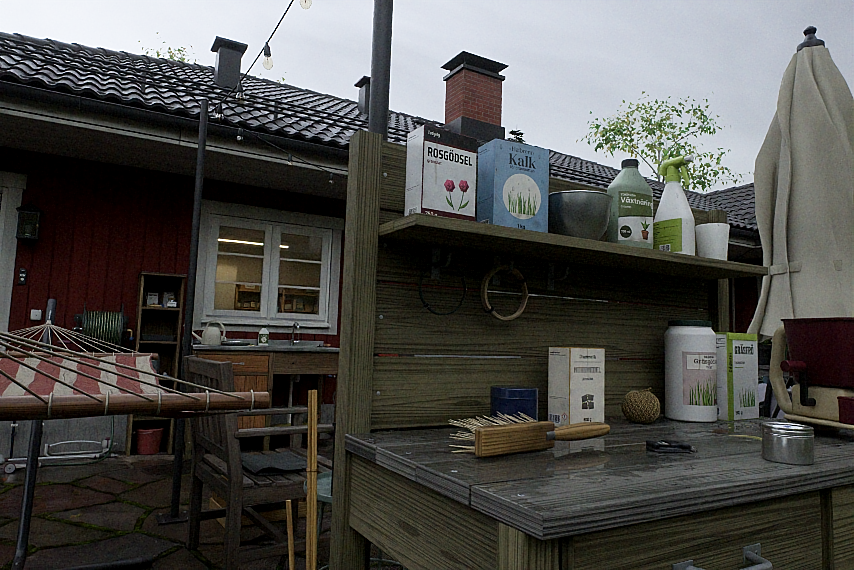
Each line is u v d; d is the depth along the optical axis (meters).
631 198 1.225
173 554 2.688
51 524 3.044
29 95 3.918
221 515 2.853
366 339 0.989
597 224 1.125
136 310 5.053
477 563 0.645
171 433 4.885
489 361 1.145
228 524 2.278
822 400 1.108
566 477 0.697
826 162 2.534
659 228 1.326
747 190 10.980
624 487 0.657
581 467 0.756
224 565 2.277
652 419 1.195
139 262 5.136
